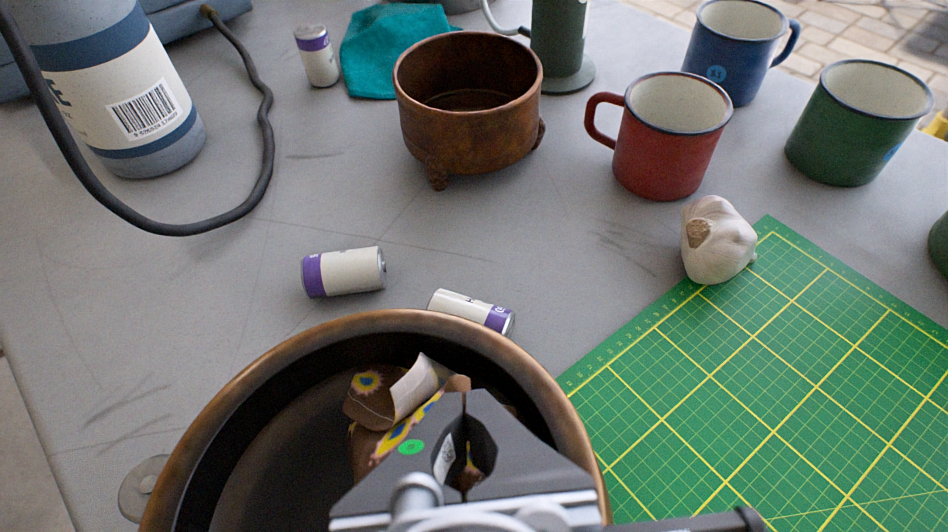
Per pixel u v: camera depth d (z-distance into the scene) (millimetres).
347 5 710
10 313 409
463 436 226
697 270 394
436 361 289
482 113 416
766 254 431
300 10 704
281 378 272
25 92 562
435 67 509
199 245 449
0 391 1163
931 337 382
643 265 430
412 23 619
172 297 416
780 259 428
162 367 378
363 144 529
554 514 143
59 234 459
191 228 422
